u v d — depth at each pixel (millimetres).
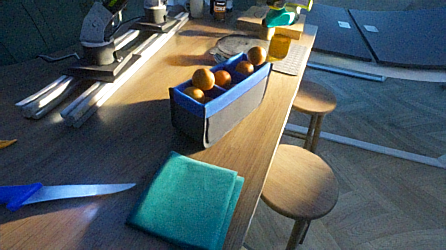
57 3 1805
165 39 990
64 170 459
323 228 1304
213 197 424
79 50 892
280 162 849
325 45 1528
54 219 384
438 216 1450
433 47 1558
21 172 452
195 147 531
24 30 1681
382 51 1515
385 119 2162
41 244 358
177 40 1023
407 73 1418
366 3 3244
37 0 1695
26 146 502
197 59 889
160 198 414
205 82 487
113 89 675
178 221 385
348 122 2092
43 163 469
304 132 1903
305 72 2811
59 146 507
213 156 513
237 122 601
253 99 611
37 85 688
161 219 385
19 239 366
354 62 1472
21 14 1653
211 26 1197
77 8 1951
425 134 2023
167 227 375
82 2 1966
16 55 1676
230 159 510
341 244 1242
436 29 1835
